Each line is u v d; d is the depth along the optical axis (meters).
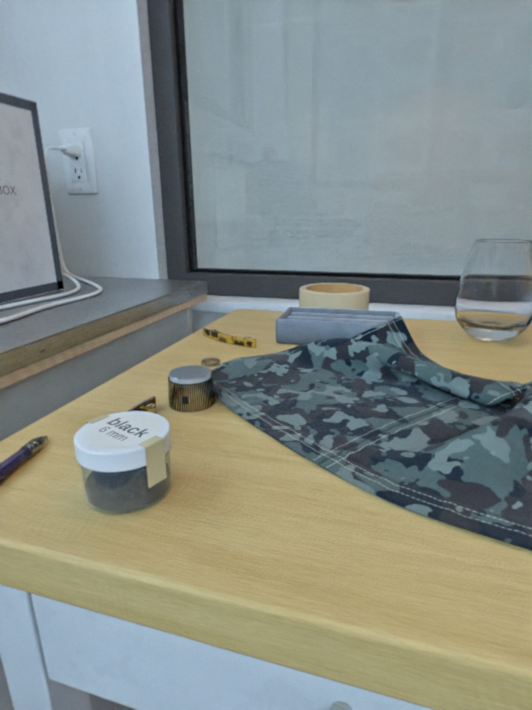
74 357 0.507
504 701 0.158
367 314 0.564
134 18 0.755
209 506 0.241
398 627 0.170
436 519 0.226
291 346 0.523
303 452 0.288
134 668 0.264
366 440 0.303
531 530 0.217
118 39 0.773
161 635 0.248
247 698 0.243
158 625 0.201
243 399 0.370
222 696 0.248
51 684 0.304
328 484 0.260
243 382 0.408
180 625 0.197
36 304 0.569
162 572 0.197
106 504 0.234
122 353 0.593
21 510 0.240
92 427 0.248
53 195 0.902
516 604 0.180
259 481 0.263
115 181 0.853
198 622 0.193
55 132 0.860
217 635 0.192
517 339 0.542
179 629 0.198
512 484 0.246
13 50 0.836
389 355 0.397
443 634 0.167
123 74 0.789
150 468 0.232
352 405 0.358
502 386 0.349
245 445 0.304
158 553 0.208
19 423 0.440
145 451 0.227
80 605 0.214
